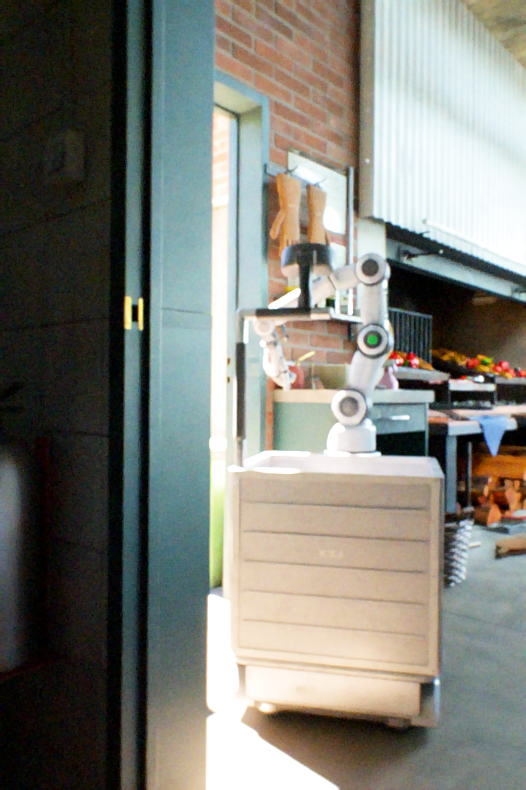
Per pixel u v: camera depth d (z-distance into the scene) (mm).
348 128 2985
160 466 1097
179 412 1128
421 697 1594
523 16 3829
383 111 3050
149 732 1070
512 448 4728
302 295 1653
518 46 4159
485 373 4828
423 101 3348
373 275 2146
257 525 1672
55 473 1186
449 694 1854
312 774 1459
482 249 3809
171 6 1106
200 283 1163
